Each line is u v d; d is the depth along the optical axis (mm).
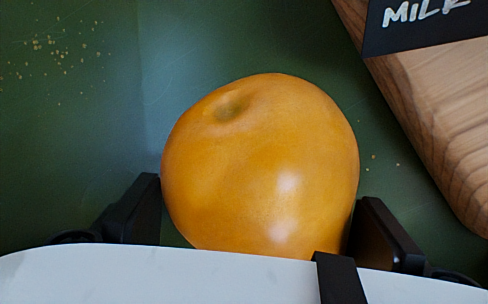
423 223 252
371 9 178
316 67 252
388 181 252
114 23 268
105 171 278
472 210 219
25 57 278
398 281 69
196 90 264
